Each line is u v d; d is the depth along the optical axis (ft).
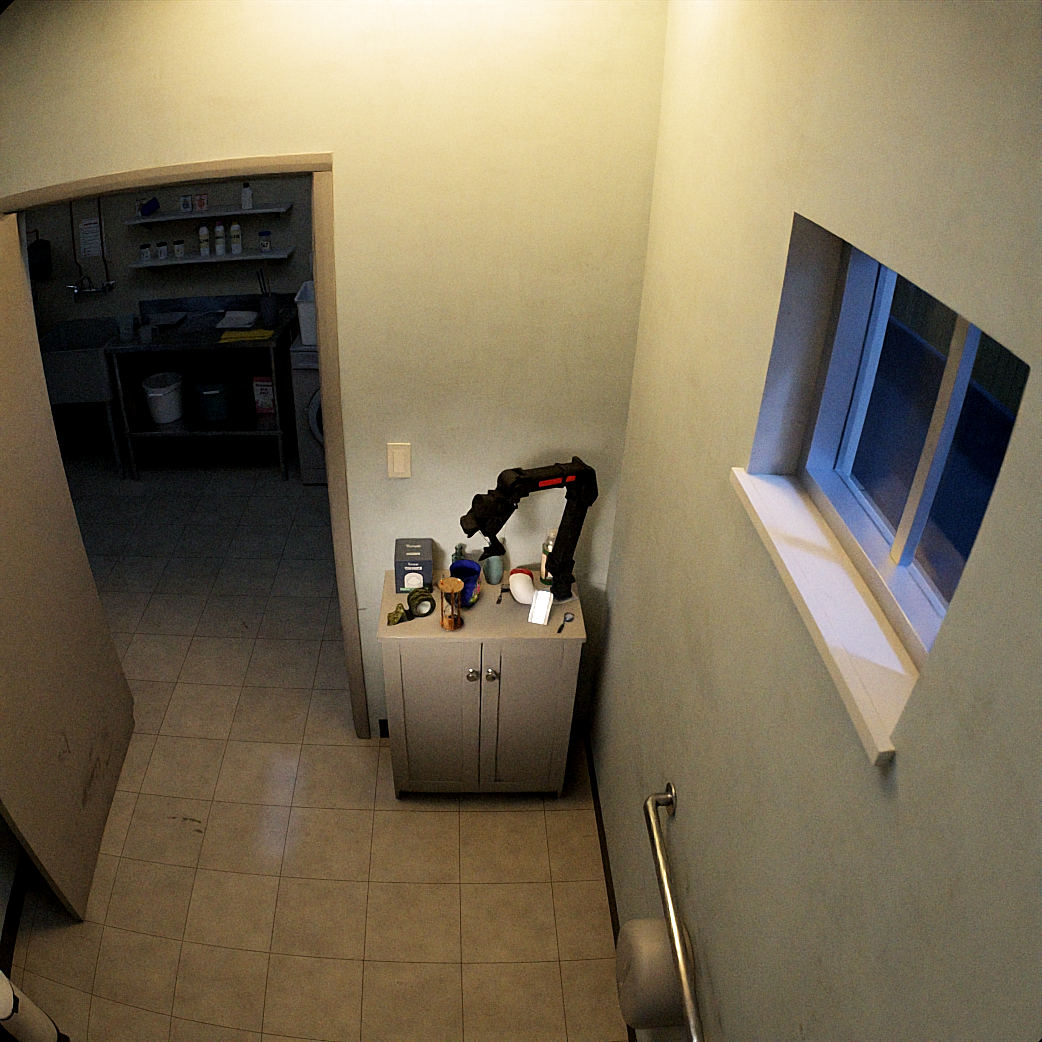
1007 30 1.607
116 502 14.047
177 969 6.658
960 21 1.854
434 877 8.077
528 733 8.376
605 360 7.228
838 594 3.415
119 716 8.960
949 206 2.216
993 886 1.878
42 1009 5.610
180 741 9.379
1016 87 1.676
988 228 2.012
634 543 7.230
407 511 7.991
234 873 7.837
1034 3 1.387
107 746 8.465
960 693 2.239
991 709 2.056
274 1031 6.255
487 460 7.729
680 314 5.652
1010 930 1.721
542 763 8.664
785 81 3.445
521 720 8.258
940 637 2.385
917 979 2.173
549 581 8.236
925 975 2.129
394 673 7.761
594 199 6.409
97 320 14.506
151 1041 5.788
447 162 6.169
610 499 8.048
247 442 16.254
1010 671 1.977
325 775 9.175
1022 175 1.776
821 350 3.941
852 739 2.976
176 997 6.356
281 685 10.410
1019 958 1.624
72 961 6.357
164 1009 6.188
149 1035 5.847
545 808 8.970
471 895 7.910
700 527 5.201
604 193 6.383
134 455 14.486
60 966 6.240
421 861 8.244
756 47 3.762
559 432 7.607
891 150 2.543
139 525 13.439
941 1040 1.877
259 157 5.961
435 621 7.688
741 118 4.138
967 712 2.187
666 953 4.854
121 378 14.189
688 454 5.493
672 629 5.863
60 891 6.491
